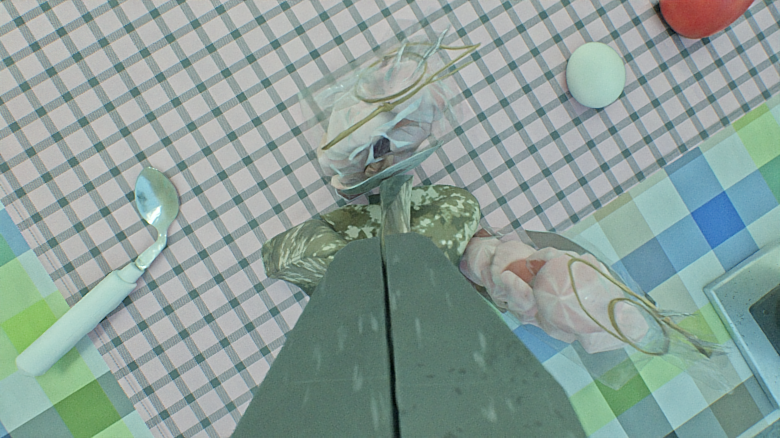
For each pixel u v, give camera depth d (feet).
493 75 1.018
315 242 0.596
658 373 1.040
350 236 0.856
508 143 1.018
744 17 1.064
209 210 0.968
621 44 1.041
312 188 0.984
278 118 0.981
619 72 0.896
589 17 1.036
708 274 1.052
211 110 0.971
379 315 0.293
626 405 1.034
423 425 0.218
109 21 0.957
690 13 0.930
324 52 0.990
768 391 1.038
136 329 0.953
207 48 0.972
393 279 0.324
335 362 0.264
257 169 0.976
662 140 1.045
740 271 1.026
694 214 1.052
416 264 0.336
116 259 0.952
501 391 0.228
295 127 0.983
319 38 0.990
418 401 0.231
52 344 0.846
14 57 0.942
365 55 0.997
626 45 1.042
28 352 0.838
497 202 1.015
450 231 0.852
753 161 1.064
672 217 1.048
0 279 0.937
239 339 0.969
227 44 0.975
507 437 0.206
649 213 1.043
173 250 0.961
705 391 1.048
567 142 1.028
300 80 0.985
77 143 0.949
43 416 0.940
